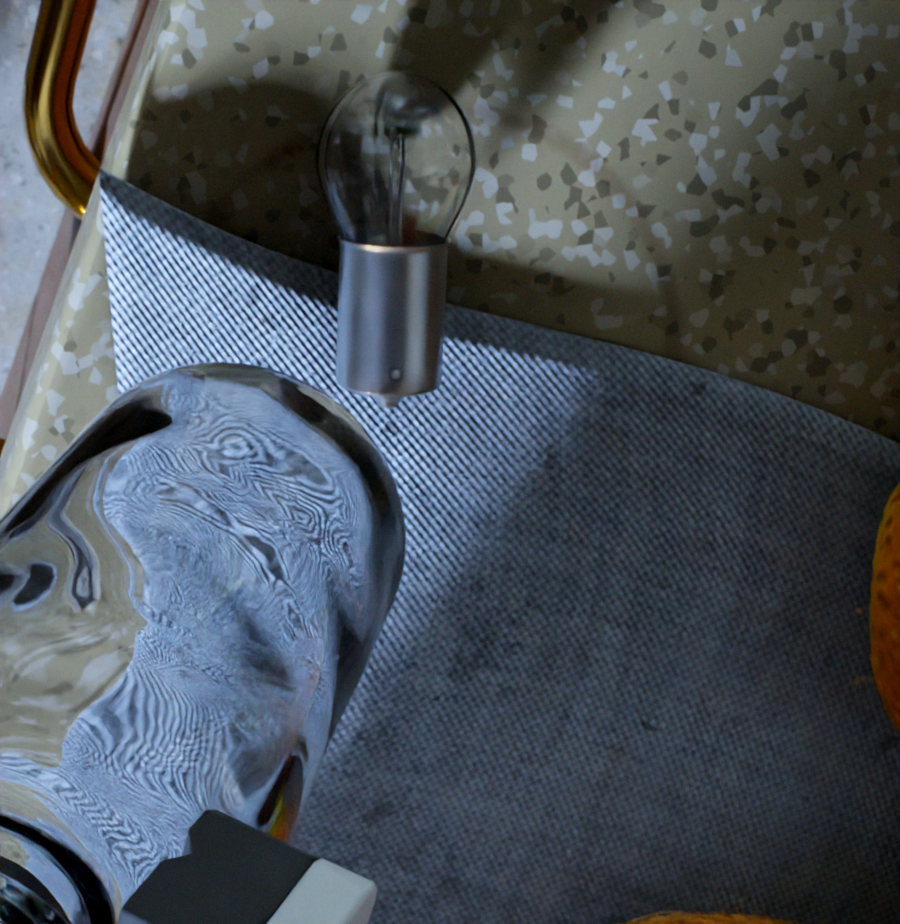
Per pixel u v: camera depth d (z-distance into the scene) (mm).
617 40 281
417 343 278
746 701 326
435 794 330
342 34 279
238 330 293
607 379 301
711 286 297
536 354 299
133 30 970
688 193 291
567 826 334
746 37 282
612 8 279
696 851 338
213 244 286
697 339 301
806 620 320
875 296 300
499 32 280
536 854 336
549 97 284
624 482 308
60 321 296
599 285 296
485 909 340
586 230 293
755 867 340
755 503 311
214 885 146
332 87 282
